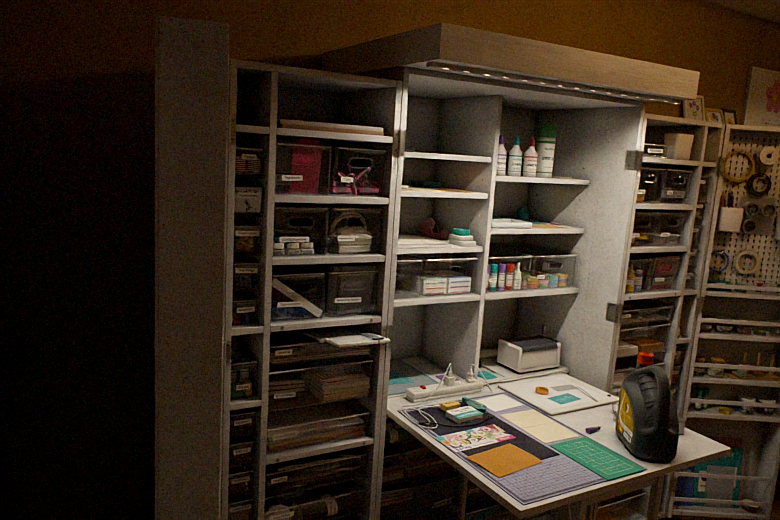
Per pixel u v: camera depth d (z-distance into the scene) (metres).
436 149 2.502
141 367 2.108
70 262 1.944
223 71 1.092
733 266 2.702
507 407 2.135
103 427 2.081
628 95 2.011
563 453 1.818
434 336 2.560
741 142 2.614
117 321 2.043
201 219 1.128
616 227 2.369
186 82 1.082
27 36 1.786
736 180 2.641
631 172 2.303
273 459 1.775
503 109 2.631
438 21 2.433
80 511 2.093
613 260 2.385
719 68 3.315
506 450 1.809
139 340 2.089
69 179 1.902
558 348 2.561
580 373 2.545
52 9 1.804
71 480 2.061
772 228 2.673
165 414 1.176
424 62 1.661
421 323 2.618
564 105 2.410
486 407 2.081
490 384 2.355
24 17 1.774
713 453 1.893
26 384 1.944
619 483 1.687
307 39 2.189
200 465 1.209
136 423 2.133
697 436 2.007
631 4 2.920
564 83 1.870
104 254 1.988
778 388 2.766
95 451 2.082
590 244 2.480
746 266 2.702
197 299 1.152
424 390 2.157
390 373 2.394
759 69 3.454
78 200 1.924
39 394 1.967
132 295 2.052
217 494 1.228
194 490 1.215
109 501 2.134
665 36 3.070
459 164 2.379
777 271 2.722
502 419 2.035
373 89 1.865
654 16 3.008
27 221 1.867
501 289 2.385
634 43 2.974
